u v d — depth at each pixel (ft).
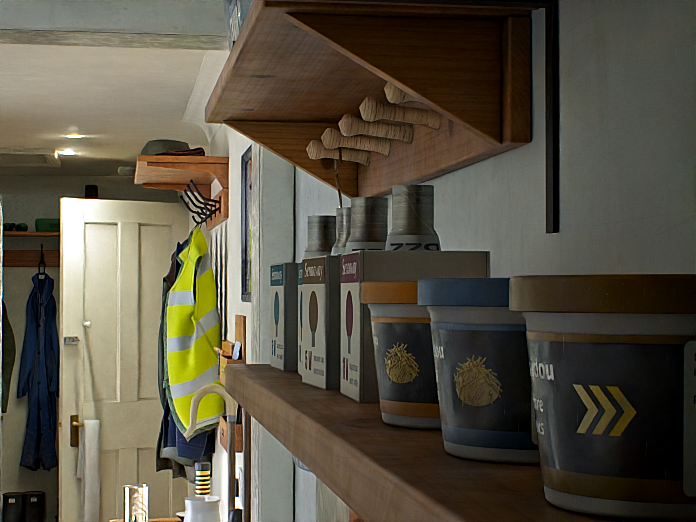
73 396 21.751
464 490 1.241
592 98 3.216
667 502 1.056
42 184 25.573
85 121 17.413
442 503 1.165
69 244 21.759
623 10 3.020
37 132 18.611
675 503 1.055
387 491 1.353
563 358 1.098
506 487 1.261
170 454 16.184
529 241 3.706
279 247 8.620
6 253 25.447
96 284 22.035
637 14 2.938
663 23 2.797
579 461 1.094
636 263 2.936
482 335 1.430
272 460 8.586
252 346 9.040
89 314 21.959
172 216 22.782
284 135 5.955
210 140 16.774
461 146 4.180
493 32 3.738
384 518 1.367
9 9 8.387
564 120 3.418
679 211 2.712
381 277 2.247
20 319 25.522
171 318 14.233
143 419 22.422
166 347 14.825
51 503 25.539
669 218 2.761
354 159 5.718
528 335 1.156
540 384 1.134
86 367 21.914
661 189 2.803
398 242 2.327
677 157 2.723
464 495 1.211
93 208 21.999
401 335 1.802
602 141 3.148
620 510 1.073
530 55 3.687
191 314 14.128
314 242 3.255
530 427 1.416
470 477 1.329
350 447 1.601
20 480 25.458
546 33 3.512
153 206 22.591
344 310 2.403
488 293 1.410
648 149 2.873
